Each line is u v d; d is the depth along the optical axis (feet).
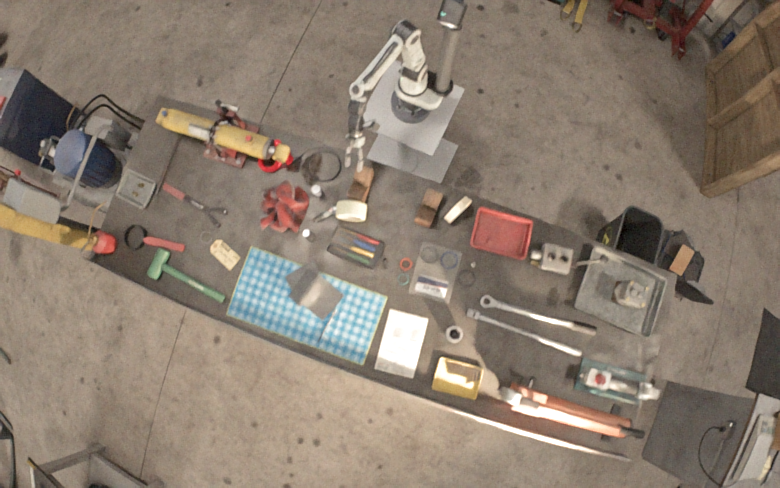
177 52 8.660
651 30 8.770
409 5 8.761
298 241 5.271
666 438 6.984
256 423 7.706
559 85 8.527
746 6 6.079
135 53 8.687
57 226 4.971
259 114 8.443
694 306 7.953
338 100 8.472
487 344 5.118
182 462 7.589
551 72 8.565
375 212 5.314
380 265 5.235
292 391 7.785
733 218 8.189
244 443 7.656
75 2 9.094
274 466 7.604
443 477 7.584
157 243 5.201
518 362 5.090
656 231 7.059
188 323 7.933
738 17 6.733
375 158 8.274
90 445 7.581
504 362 5.091
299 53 8.614
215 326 7.928
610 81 8.556
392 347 5.113
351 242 5.259
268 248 5.261
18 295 7.978
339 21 8.711
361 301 5.178
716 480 4.816
